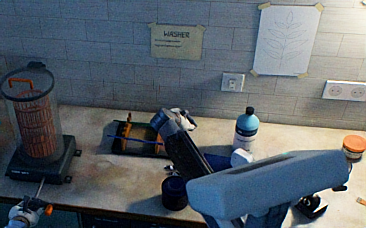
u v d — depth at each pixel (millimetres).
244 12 1817
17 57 2188
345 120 2071
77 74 2188
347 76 1920
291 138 2082
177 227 1894
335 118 2074
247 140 1947
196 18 1874
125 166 2023
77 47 2083
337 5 1728
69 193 1936
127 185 1948
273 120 2149
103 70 2142
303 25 1804
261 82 2021
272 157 826
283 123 2149
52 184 1975
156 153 2040
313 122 2112
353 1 1706
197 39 1935
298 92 2019
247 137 1936
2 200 1957
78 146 2123
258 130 2129
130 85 2171
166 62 2046
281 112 2109
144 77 2124
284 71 1959
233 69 2004
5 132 2215
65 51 2111
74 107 2313
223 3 1809
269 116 2137
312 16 1773
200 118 2206
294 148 2040
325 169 724
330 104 2029
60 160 1961
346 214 1788
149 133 2149
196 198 781
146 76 2118
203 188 743
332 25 1784
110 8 1919
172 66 2054
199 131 2146
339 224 1759
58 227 2044
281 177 710
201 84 2089
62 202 1906
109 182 1965
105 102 2273
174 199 1793
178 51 1992
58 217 1991
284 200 716
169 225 1896
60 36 2061
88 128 2202
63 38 2065
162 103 2208
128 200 1894
